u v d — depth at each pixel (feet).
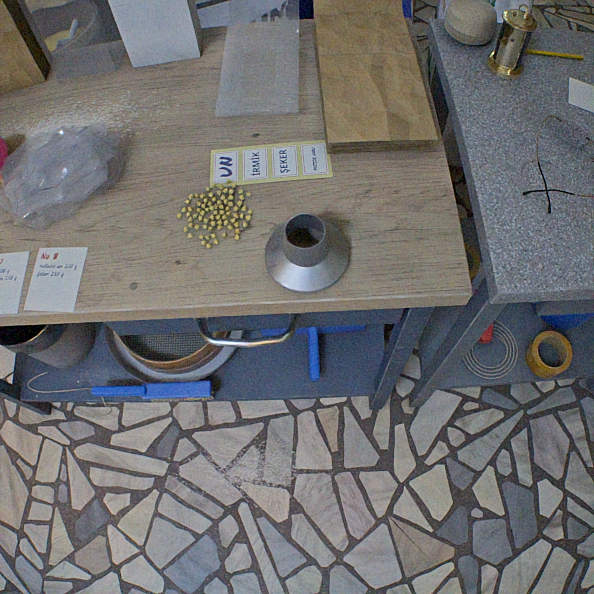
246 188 2.143
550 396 4.421
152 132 2.290
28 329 4.022
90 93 2.426
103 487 4.288
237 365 4.048
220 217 2.096
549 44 2.457
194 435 4.442
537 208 2.060
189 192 2.150
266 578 3.969
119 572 4.003
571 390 4.428
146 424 4.493
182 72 2.434
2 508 4.209
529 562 3.890
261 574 3.985
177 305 1.962
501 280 1.945
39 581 3.955
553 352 3.902
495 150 2.177
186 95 2.368
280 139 2.234
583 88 2.320
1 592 3.903
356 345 4.069
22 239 2.113
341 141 2.104
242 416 4.490
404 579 3.919
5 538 4.101
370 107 2.180
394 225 2.050
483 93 2.310
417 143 2.138
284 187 2.137
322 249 1.861
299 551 4.049
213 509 4.199
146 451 4.402
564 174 2.123
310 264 1.900
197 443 4.418
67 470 4.349
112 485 4.291
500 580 3.856
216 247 2.046
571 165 2.141
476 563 3.926
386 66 2.274
